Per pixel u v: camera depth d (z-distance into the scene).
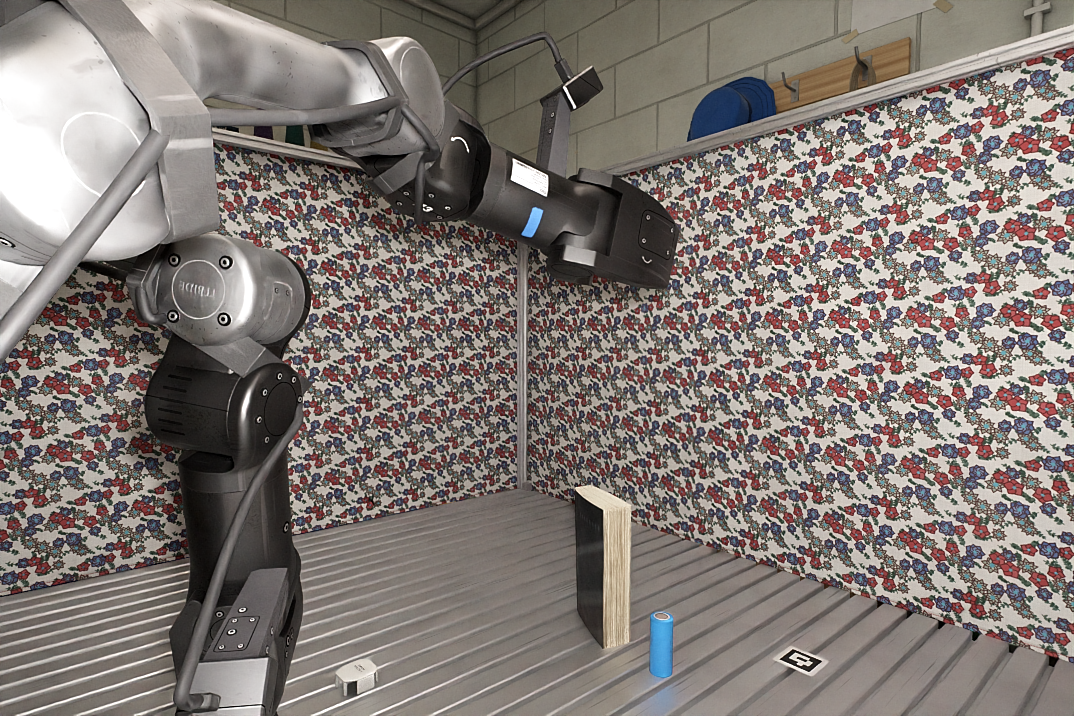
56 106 0.173
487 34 2.762
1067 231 0.681
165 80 0.199
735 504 1.026
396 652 0.708
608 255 0.503
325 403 1.156
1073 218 0.677
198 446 0.359
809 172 0.909
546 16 2.451
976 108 0.744
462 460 1.371
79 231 0.174
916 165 0.797
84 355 0.909
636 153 2.115
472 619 0.791
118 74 0.189
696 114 1.762
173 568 0.969
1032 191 0.704
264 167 1.066
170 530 0.994
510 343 1.449
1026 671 0.672
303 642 0.733
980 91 0.740
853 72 1.498
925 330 0.795
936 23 1.414
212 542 0.373
